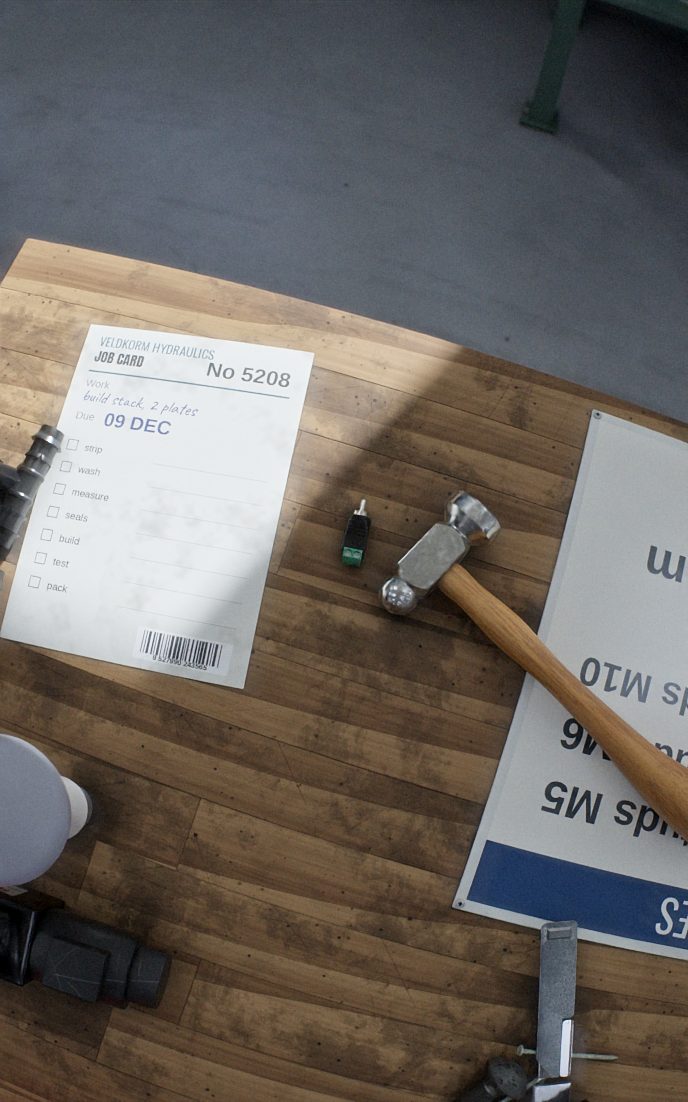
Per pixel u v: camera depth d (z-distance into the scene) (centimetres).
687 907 42.7
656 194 159.5
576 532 48.7
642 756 42.5
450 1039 41.0
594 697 44.0
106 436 50.4
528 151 161.8
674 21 122.9
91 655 46.8
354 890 43.5
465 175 159.5
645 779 42.3
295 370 51.6
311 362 51.8
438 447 50.3
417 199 157.5
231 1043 41.0
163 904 43.2
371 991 41.9
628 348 148.7
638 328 149.9
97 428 50.6
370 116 164.0
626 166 161.5
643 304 151.5
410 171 159.5
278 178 158.9
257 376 51.5
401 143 161.8
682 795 41.4
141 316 52.8
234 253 153.6
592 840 43.9
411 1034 41.1
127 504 49.3
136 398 51.1
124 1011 41.3
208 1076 40.3
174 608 47.6
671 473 49.8
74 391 51.3
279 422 50.7
